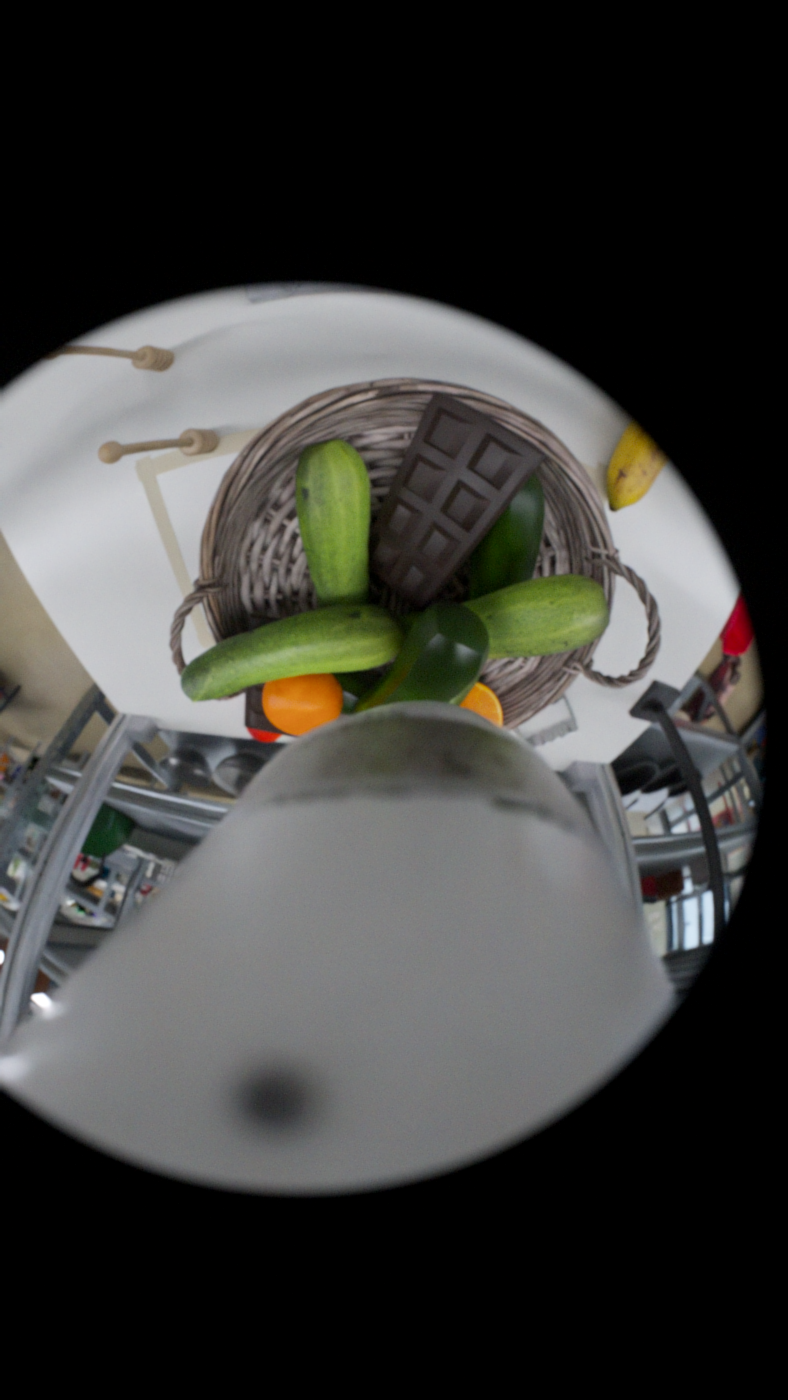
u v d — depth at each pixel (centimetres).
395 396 7.4
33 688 194.4
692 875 28.2
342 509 12.7
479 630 11.6
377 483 14.4
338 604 18.7
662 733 45.0
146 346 5.1
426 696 15.5
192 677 19.6
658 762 53.4
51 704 210.9
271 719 24.6
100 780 39.4
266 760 97.6
